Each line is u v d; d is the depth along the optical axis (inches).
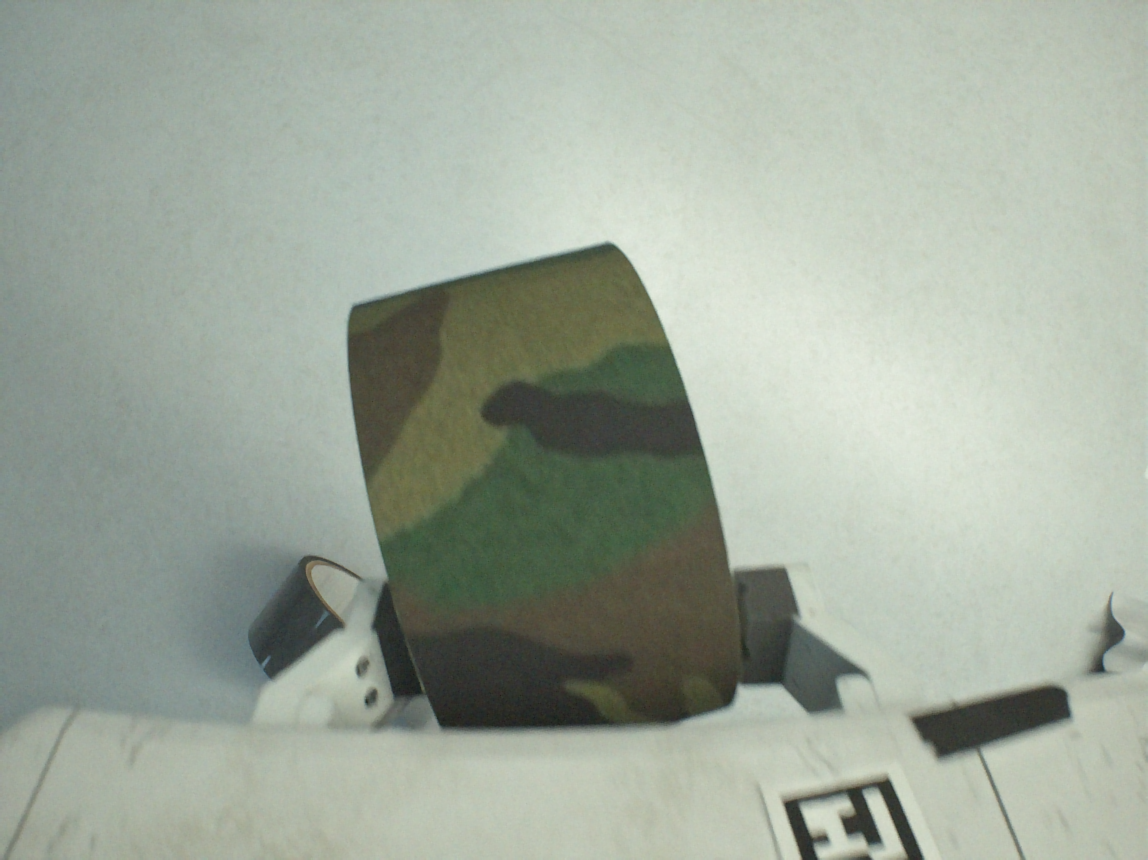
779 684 6.14
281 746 4.51
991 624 20.45
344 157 18.52
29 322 18.13
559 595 5.35
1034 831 3.64
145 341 18.43
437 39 18.48
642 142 19.00
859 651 5.38
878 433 19.85
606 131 18.92
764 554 19.83
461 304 6.09
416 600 5.26
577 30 18.71
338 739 4.58
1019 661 20.61
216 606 18.95
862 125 19.35
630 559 5.37
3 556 18.43
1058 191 19.86
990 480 20.17
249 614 19.02
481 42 18.56
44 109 17.77
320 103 18.38
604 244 6.76
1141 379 20.40
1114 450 20.45
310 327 18.72
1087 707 4.28
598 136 18.92
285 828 4.01
